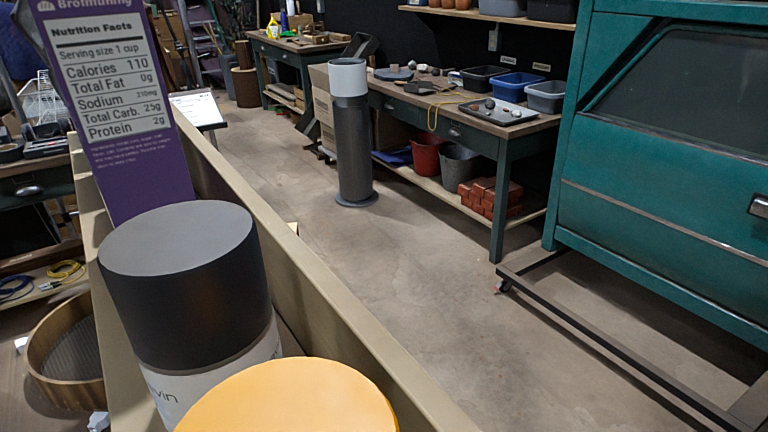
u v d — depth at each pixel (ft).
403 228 9.765
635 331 6.967
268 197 11.209
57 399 2.866
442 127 8.611
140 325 0.622
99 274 1.680
